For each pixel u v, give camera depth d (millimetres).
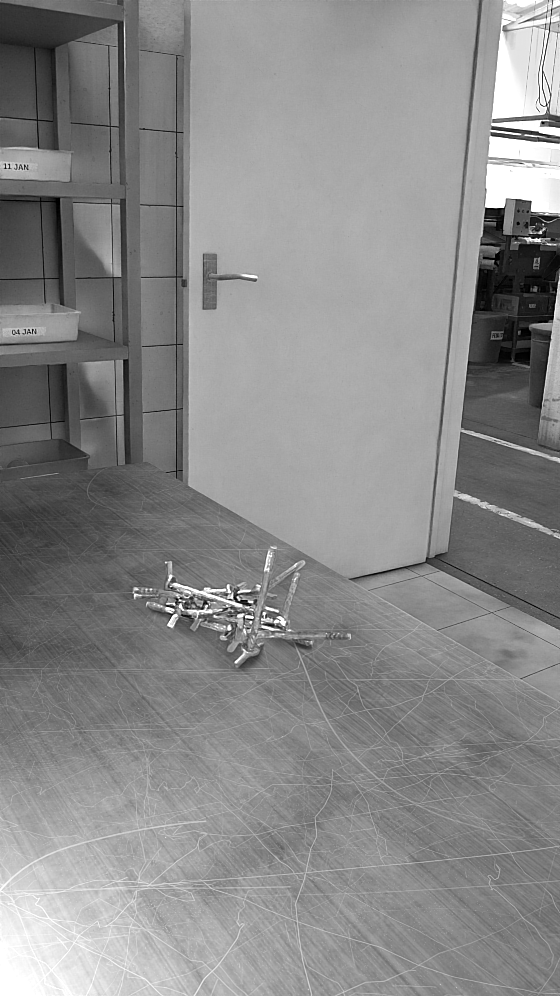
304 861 402
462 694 550
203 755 478
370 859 405
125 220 1896
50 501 875
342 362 2624
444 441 2996
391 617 652
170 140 2367
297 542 2739
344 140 2402
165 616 639
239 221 2309
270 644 604
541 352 5623
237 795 446
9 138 2128
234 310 2380
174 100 2340
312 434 2645
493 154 15251
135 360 2002
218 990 332
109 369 2461
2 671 554
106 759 470
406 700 540
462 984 338
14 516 829
